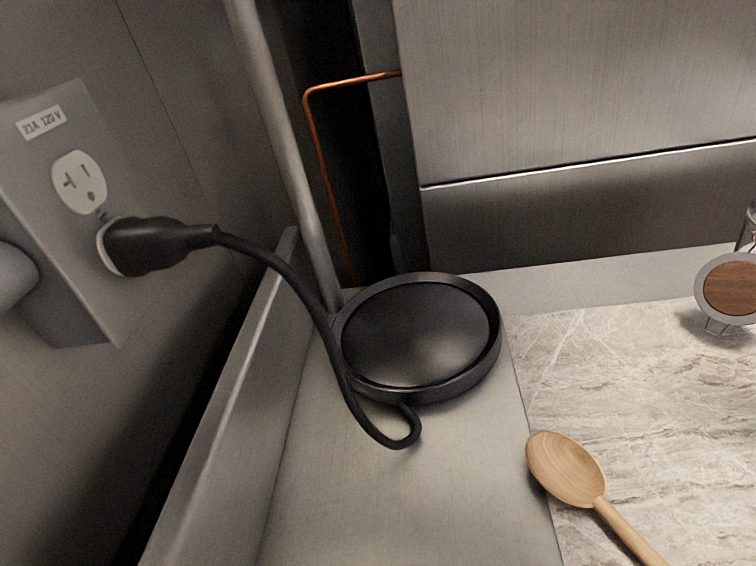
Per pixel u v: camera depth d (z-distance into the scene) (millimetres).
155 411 321
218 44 490
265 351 379
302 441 396
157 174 355
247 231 511
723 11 463
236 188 495
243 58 368
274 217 600
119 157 254
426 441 373
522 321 460
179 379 353
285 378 416
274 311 409
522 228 637
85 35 295
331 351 284
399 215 886
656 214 611
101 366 276
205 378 390
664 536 282
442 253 670
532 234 642
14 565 210
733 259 369
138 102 342
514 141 561
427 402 398
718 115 527
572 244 648
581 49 493
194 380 373
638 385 373
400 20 485
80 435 255
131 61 339
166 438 329
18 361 224
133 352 306
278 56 695
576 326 440
